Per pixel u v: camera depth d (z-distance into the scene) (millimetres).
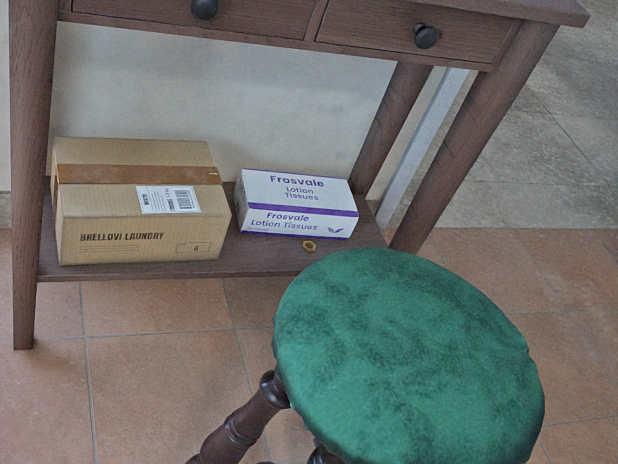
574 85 2800
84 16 819
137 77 1264
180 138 1396
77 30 1164
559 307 1776
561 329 1717
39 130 903
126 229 1134
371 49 971
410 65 1295
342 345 767
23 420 1154
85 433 1170
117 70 1241
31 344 1240
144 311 1384
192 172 1230
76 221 1086
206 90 1327
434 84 1477
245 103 1376
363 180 1499
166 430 1217
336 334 777
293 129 1461
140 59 1238
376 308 820
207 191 1209
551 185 2193
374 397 731
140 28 850
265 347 1409
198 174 1231
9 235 1419
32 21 789
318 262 879
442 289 883
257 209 1291
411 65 1292
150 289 1427
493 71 1066
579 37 3206
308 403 729
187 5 842
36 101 869
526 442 769
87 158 1178
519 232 1959
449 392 762
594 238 2050
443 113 1532
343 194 1395
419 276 889
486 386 788
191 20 859
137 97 1295
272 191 1336
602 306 1831
